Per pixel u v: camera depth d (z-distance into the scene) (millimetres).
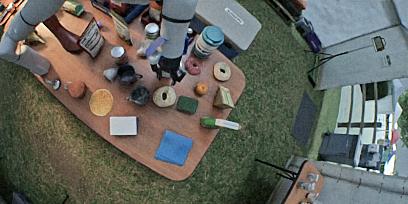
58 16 456
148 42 359
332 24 1900
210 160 1536
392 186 471
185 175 697
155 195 1323
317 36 2414
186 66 693
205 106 742
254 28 934
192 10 244
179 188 1397
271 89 1864
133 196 1236
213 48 626
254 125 1742
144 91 640
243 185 1654
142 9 620
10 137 708
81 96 531
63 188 971
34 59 338
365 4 996
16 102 769
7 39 155
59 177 968
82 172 1078
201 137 731
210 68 758
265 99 1818
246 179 1693
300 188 1033
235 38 870
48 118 962
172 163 678
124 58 535
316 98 2320
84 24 527
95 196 1103
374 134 1650
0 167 559
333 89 2699
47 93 959
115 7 505
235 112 1653
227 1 868
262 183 1787
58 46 478
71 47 481
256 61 1793
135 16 616
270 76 1869
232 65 805
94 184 1114
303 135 2115
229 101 683
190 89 718
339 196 1007
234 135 1641
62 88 499
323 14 1875
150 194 1306
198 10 789
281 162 1916
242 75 825
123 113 609
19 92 788
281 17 2069
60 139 1010
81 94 516
